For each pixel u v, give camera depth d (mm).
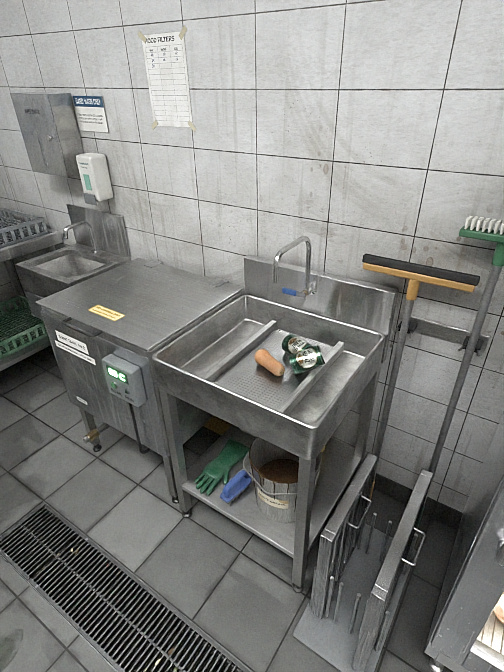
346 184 1380
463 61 1070
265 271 1662
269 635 1457
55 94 1844
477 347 1313
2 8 1904
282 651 1417
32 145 2029
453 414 1440
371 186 1338
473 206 1203
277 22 1276
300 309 1649
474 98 1091
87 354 1671
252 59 1369
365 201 1371
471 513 1287
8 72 2081
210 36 1414
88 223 2173
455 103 1118
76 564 1694
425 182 1245
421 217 1296
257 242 1693
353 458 1820
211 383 1265
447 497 1741
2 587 1613
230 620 1499
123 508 1890
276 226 1608
